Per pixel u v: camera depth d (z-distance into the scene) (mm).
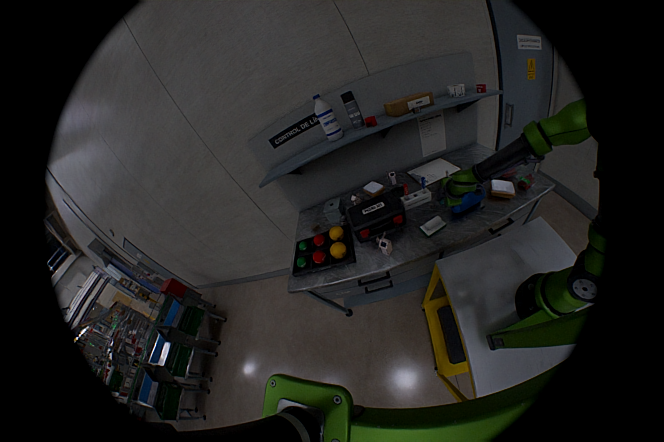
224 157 885
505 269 284
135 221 1249
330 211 872
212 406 718
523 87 420
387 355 833
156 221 1258
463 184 277
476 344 211
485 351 185
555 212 614
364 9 369
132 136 620
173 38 316
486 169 211
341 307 1094
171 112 613
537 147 98
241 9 323
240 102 673
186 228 1339
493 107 609
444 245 495
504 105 565
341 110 728
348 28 448
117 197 962
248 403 759
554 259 176
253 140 812
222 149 847
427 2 281
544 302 119
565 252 153
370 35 466
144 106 520
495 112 628
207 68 504
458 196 349
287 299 1644
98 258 1743
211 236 1425
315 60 564
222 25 361
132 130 591
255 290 1971
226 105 670
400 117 578
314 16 401
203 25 329
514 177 462
